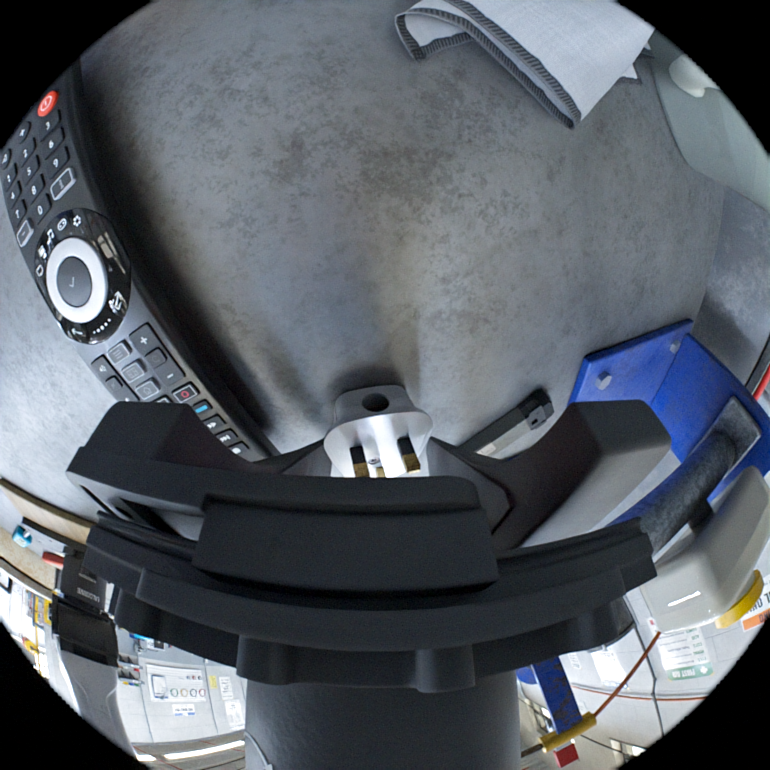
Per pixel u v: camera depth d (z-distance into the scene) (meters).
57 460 0.111
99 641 0.105
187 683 1.734
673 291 0.148
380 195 0.085
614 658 0.955
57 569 0.263
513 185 0.089
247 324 0.103
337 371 0.127
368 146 0.073
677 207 0.100
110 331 0.067
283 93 0.055
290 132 0.064
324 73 0.053
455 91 0.063
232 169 0.067
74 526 0.148
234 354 0.109
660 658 0.551
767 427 0.085
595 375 0.168
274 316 0.104
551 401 0.169
